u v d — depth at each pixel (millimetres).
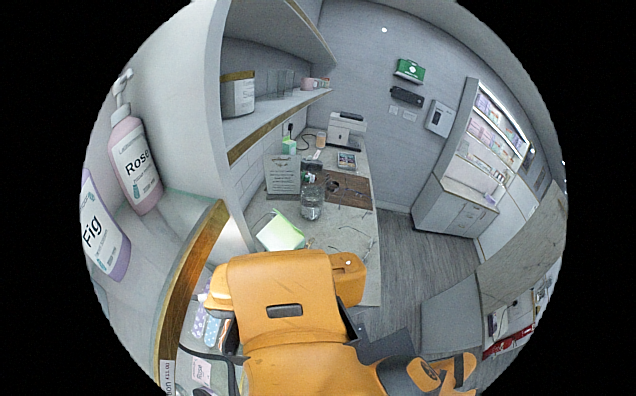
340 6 495
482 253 1566
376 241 629
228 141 169
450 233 1789
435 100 990
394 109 1219
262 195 732
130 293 82
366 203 780
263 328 73
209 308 116
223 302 125
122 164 51
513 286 290
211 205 150
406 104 1162
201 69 52
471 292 645
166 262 222
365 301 451
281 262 82
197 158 107
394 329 1032
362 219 705
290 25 191
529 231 279
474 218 1516
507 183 1146
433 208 1541
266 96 491
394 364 64
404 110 1205
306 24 190
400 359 72
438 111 1044
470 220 1555
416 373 50
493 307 374
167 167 117
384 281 1389
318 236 615
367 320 1105
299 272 82
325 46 431
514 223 969
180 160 109
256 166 686
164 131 84
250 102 251
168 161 111
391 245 1706
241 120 237
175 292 69
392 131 1397
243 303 72
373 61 928
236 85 201
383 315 1138
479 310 489
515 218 958
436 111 1047
